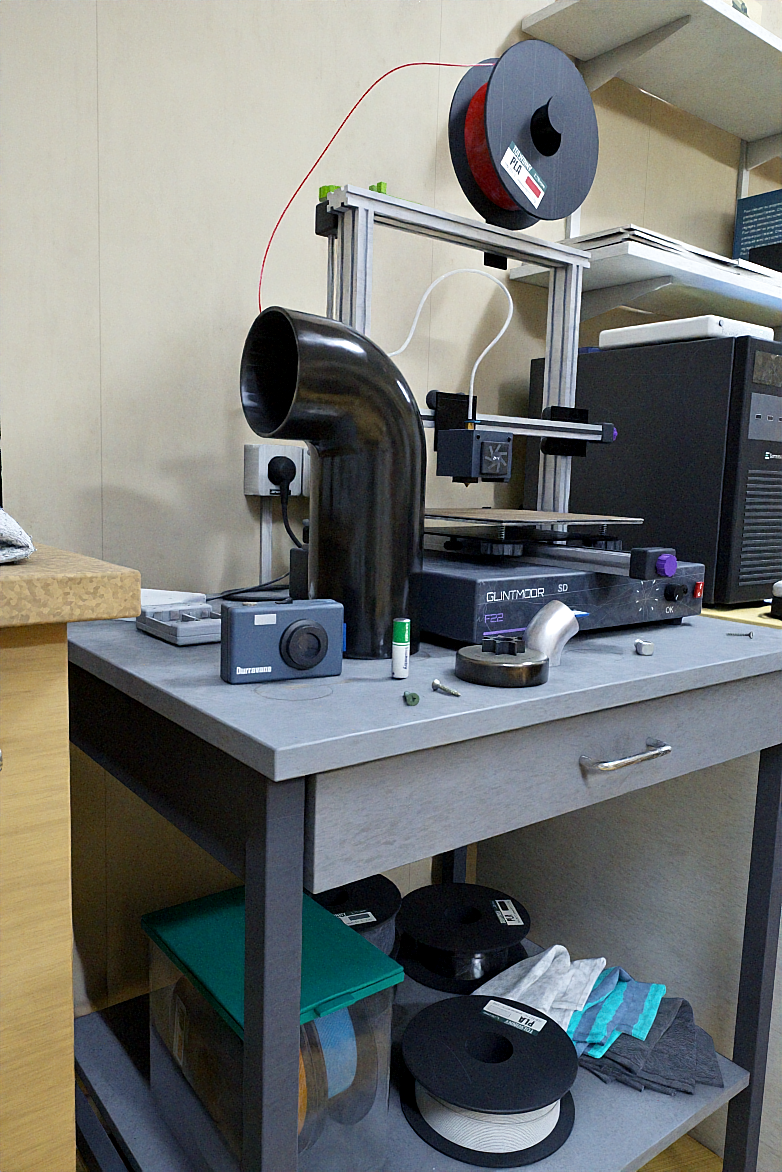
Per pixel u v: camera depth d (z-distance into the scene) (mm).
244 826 603
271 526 1233
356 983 836
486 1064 955
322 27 1195
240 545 1215
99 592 487
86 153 1025
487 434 955
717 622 1073
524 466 1546
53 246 1015
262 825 574
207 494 1174
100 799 1133
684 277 1396
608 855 1312
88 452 1069
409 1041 990
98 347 1061
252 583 1234
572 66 1052
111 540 1100
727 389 1142
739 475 1138
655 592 982
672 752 840
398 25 1271
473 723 634
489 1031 1012
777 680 951
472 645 839
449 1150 911
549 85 1033
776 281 1559
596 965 1160
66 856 535
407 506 787
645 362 1239
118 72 1036
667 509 1224
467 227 1029
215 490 1181
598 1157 914
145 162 1069
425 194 1338
